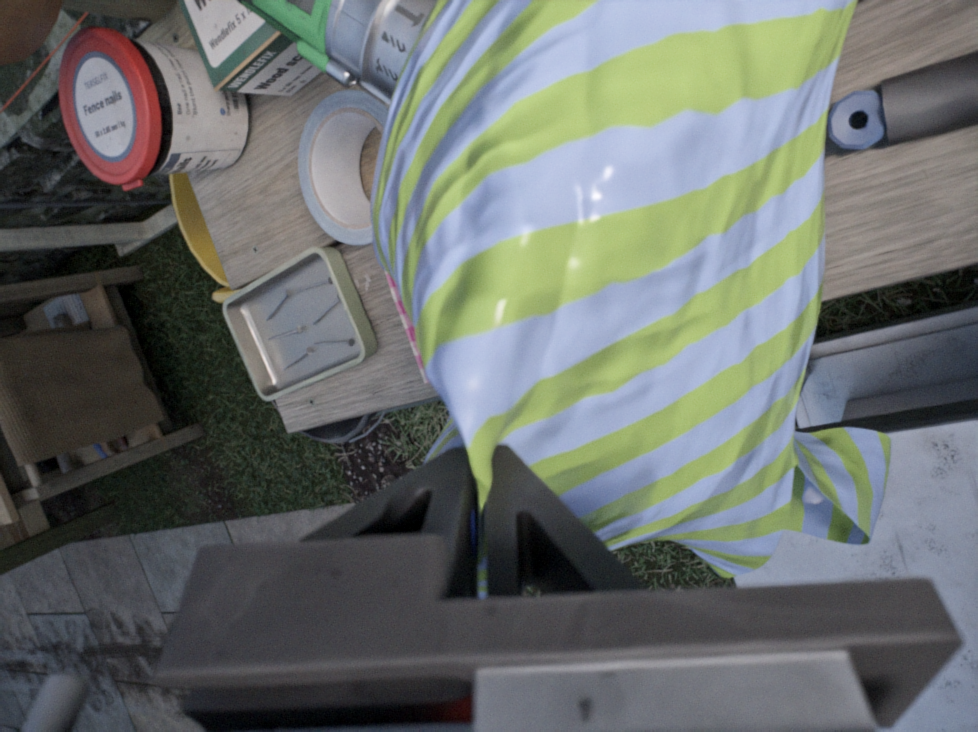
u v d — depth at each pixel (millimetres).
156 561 2279
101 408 1639
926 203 358
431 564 82
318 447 1703
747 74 132
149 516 2224
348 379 614
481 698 72
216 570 83
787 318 200
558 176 122
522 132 127
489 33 155
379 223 206
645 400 161
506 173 124
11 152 1238
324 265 587
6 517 1507
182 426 1992
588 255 124
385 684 82
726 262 163
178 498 2108
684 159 129
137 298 1938
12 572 2962
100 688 2801
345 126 501
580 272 124
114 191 1602
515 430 136
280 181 593
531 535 122
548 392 135
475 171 131
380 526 105
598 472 166
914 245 366
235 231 639
